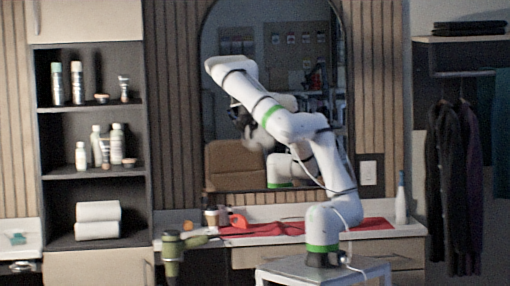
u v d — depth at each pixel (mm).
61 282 4438
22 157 4701
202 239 4389
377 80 4830
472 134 4413
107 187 4767
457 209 4458
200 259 4492
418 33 4846
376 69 4822
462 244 4481
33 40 4280
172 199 4803
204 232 4591
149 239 4475
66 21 4283
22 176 4710
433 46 4567
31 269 4411
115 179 4766
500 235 5034
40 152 4405
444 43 4850
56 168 4596
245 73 4405
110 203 4630
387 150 4883
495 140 4654
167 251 4337
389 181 4906
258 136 4785
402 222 4618
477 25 4582
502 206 5014
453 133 4422
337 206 4115
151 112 4734
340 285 3945
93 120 4716
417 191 4955
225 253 4435
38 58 4495
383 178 4907
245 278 4902
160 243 4427
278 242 4482
